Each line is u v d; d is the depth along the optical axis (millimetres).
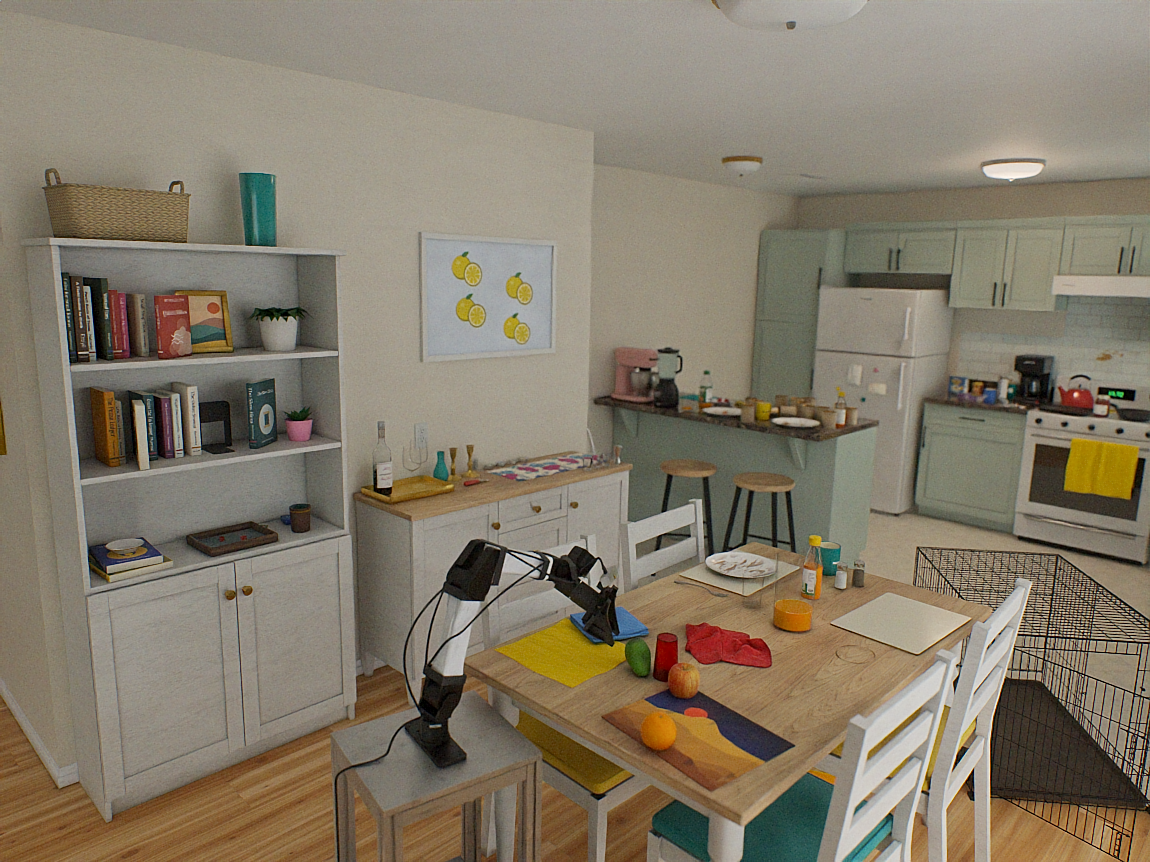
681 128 3904
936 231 5972
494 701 2078
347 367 3255
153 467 2515
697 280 6159
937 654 1785
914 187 6104
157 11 2289
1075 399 5475
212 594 2670
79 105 2470
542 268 3925
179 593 2591
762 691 1948
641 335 5774
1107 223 5224
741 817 1499
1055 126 3658
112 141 2547
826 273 6330
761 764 1654
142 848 2435
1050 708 3308
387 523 3207
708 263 6230
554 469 3831
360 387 3311
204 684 2694
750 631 2279
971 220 5768
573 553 2057
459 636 1825
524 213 3808
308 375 3063
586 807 2073
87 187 2263
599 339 5462
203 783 2748
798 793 1993
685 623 2322
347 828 1913
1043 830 2602
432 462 3630
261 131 2875
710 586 2606
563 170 3947
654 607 2430
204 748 2718
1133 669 3713
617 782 2067
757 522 4934
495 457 3897
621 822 2597
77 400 2567
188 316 2593
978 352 6175
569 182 3988
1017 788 2780
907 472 6015
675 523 2888
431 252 3451
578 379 4236
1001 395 5783
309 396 3077
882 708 1574
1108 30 2275
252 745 2892
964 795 2772
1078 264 5374
